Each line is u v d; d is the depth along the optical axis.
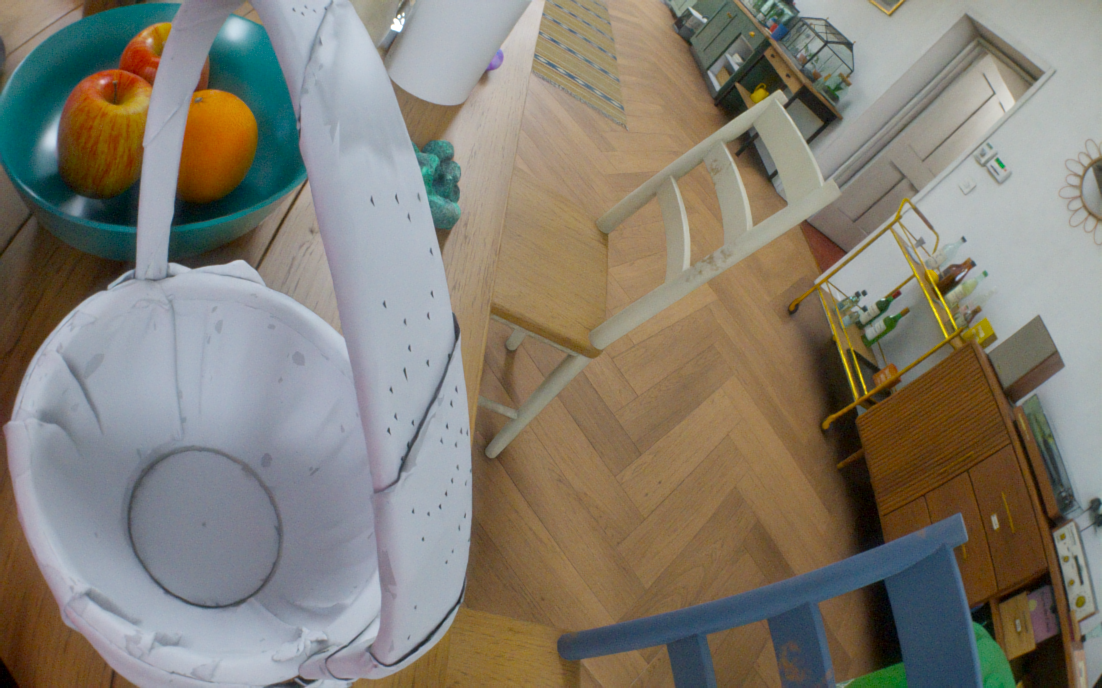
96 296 0.169
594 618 1.181
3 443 0.184
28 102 0.224
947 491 1.600
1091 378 1.499
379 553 0.070
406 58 0.546
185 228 0.239
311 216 0.403
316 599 0.219
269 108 0.380
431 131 0.551
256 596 0.230
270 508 0.263
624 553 1.337
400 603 0.071
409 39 0.535
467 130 0.589
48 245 0.253
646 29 4.696
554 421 1.460
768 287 2.750
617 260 2.062
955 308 2.284
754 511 1.709
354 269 0.059
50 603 0.163
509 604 1.094
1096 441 1.393
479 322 0.443
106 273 0.276
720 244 2.688
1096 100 1.638
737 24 4.443
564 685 0.593
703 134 3.611
